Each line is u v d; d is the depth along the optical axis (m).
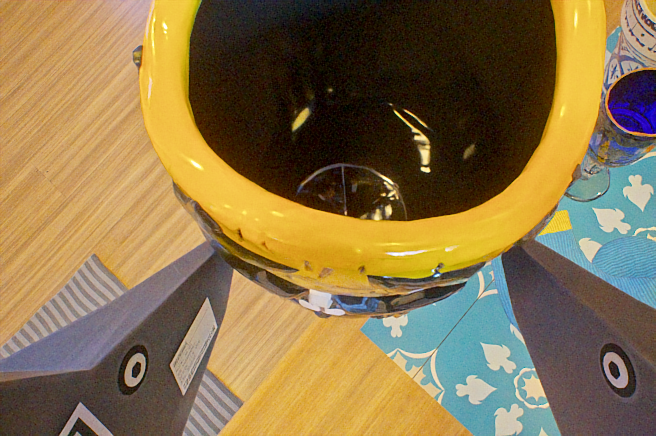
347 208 0.240
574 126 0.081
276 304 1.424
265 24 0.117
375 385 0.455
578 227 0.455
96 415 0.077
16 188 1.699
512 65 0.106
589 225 0.454
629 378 0.078
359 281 0.071
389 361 0.458
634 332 0.080
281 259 0.068
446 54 0.130
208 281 0.111
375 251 0.061
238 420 0.470
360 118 0.205
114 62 1.761
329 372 0.466
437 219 0.066
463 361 0.444
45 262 1.604
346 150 0.239
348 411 0.454
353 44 0.142
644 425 0.076
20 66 1.831
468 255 0.066
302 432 0.457
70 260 1.590
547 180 0.075
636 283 0.418
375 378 0.456
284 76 0.145
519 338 0.441
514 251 0.116
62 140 1.716
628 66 0.414
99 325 0.086
